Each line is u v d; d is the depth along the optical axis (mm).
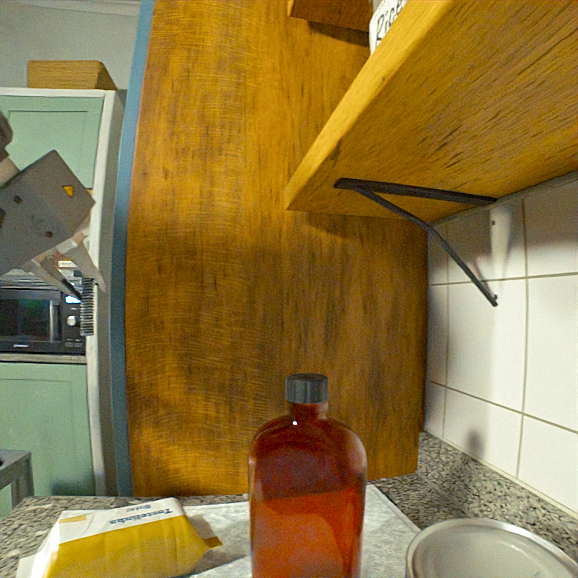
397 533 366
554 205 319
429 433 522
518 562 173
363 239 542
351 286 535
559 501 294
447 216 499
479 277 436
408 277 556
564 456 294
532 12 126
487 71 168
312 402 255
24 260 284
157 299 475
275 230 513
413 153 288
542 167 292
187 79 492
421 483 491
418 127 241
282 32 527
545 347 329
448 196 389
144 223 474
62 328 1433
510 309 381
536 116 208
